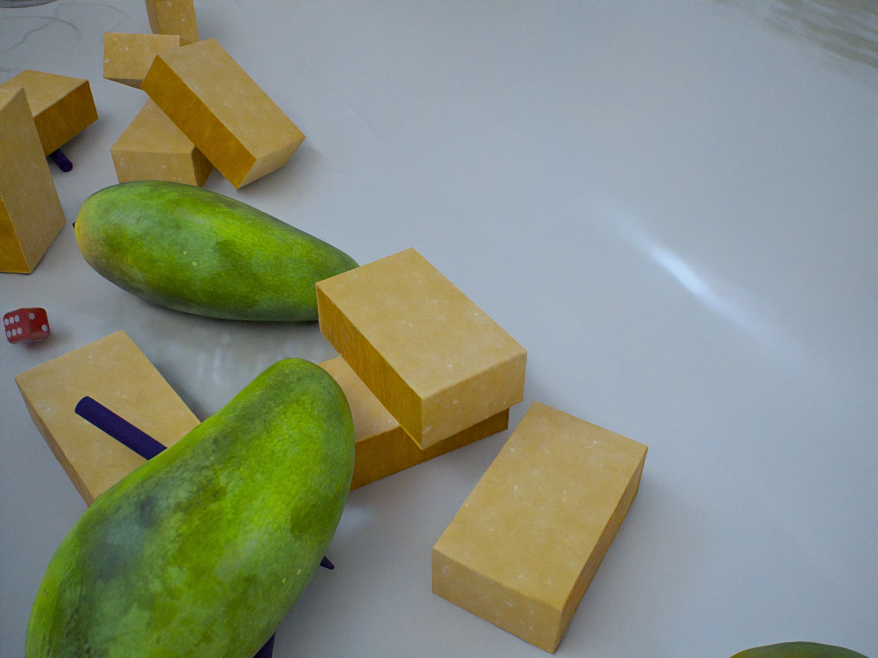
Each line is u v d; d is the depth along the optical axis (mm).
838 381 385
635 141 482
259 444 292
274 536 277
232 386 409
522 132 553
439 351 344
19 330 415
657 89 465
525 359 347
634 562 338
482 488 328
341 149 579
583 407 401
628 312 447
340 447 307
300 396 310
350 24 706
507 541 310
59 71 668
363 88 642
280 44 708
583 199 504
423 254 490
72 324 442
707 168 444
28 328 416
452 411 339
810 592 328
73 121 569
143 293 422
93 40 712
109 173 554
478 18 591
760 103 411
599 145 504
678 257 455
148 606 256
